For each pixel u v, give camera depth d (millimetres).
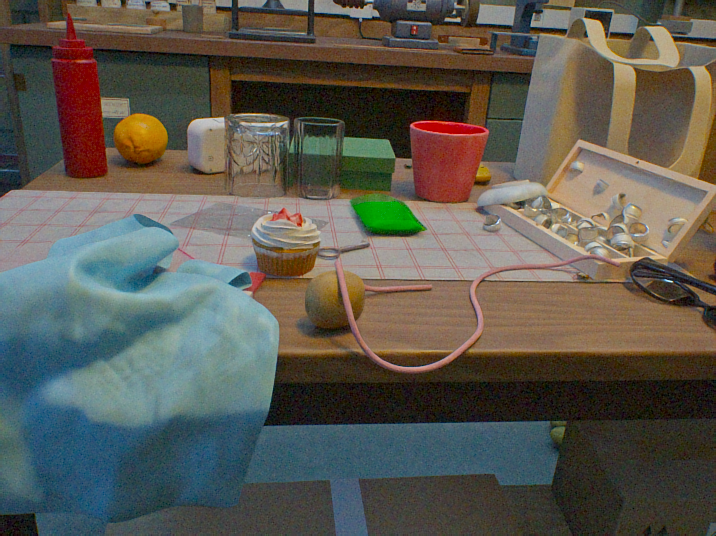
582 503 1002
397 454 1492
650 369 501
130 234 480
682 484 908
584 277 612
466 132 872
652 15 2283
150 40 1809
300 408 552
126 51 1858
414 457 1486
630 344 502
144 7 2208
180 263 593
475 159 814
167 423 441
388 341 482
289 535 950
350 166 854
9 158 2251
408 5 1975
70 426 441
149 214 717
